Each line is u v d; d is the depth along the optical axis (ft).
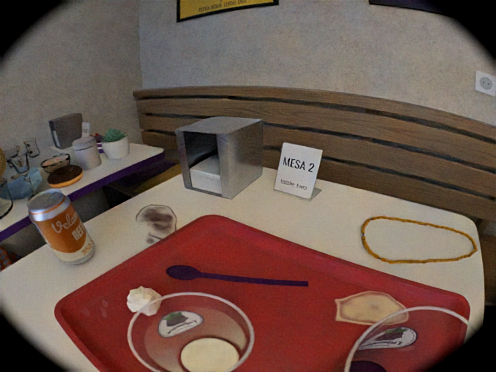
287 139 3.028
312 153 1.364
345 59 2.332
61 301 0.665
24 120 2.553
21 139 2.616
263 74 2.961
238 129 1.327
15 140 2.530
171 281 0.899
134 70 3.880
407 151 2.307
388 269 0.915
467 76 1.642
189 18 2.874
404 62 1.990
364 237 1.102
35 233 3.161
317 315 0.735
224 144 1.283
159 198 1.515
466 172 1.990
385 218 1.244
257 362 0.566
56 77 2.709
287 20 2.345
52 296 0.739
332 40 2.261
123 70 3.690
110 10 2.752
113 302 0.767
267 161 3.364
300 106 2.700
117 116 4.019
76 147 1.837
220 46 2.997
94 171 1.942
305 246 1.100
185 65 3.471
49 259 0.948
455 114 1.885
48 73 2.556
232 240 1.141
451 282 0.766
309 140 2.880
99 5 2.517
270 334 0.673
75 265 0.939
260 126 1.545
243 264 0.996
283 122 2.928
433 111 1.891
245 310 0.775
